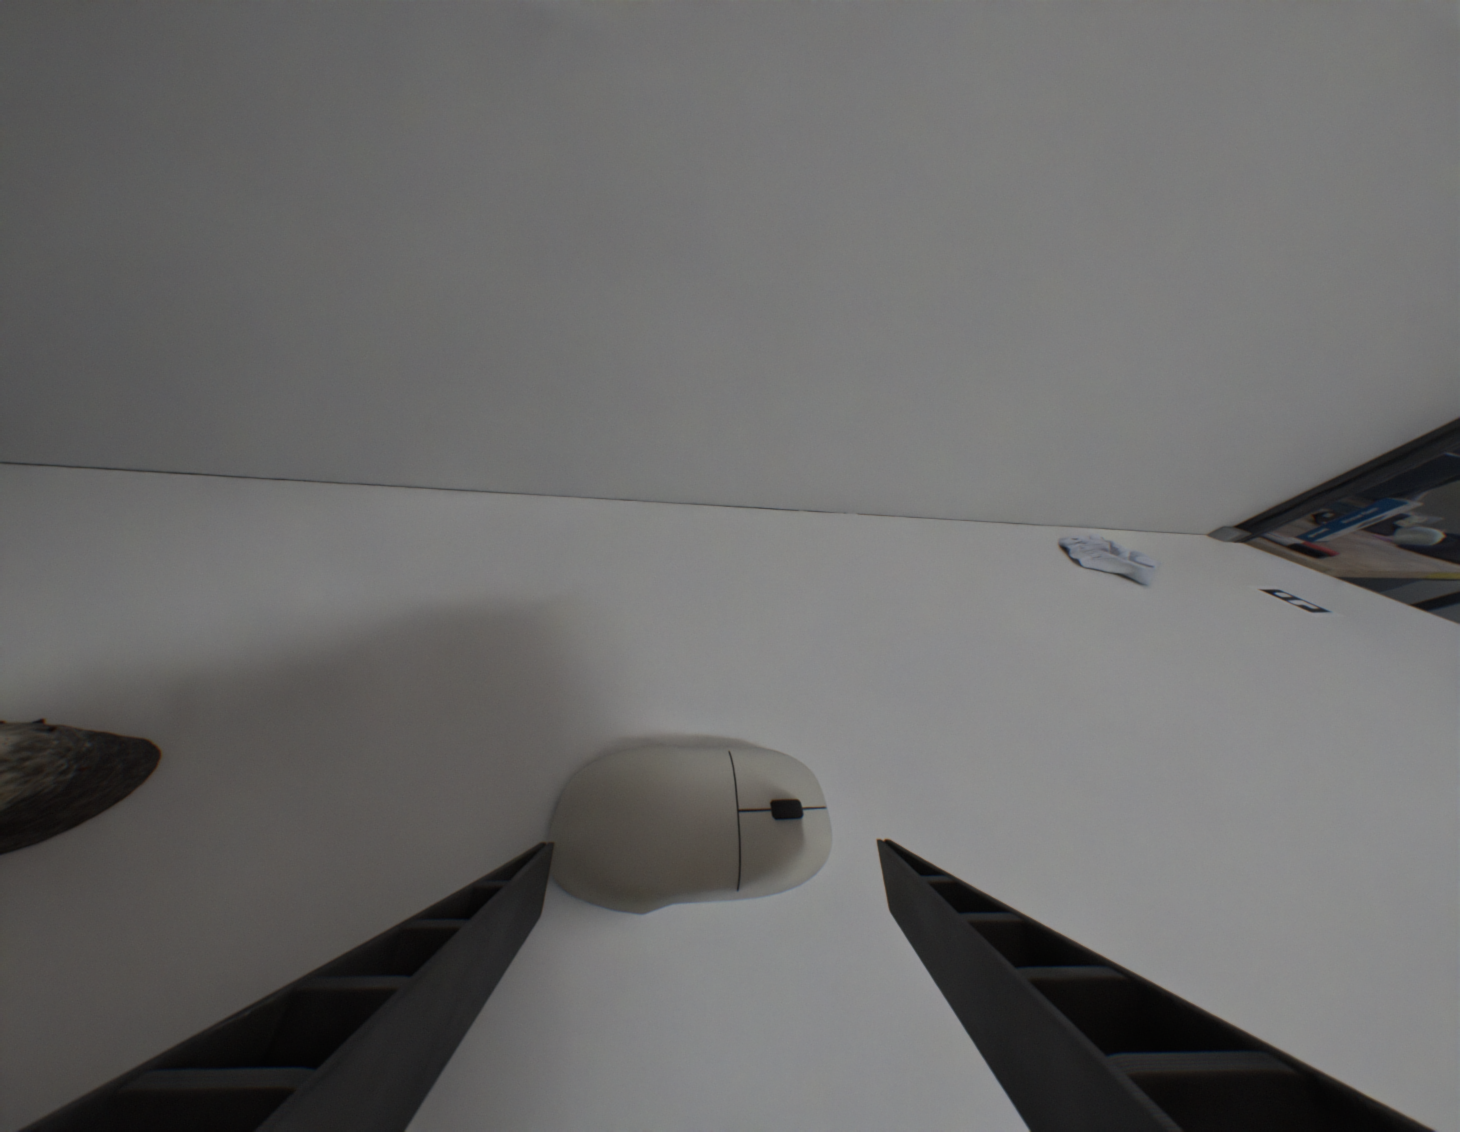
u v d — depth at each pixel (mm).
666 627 214
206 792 117
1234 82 176
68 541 197
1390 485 1408
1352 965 127
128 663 148
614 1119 81
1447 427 428
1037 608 303
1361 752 218
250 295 193
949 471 382
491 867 113
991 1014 54
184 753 125
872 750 168
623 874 97
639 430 292
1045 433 355
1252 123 189
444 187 170
